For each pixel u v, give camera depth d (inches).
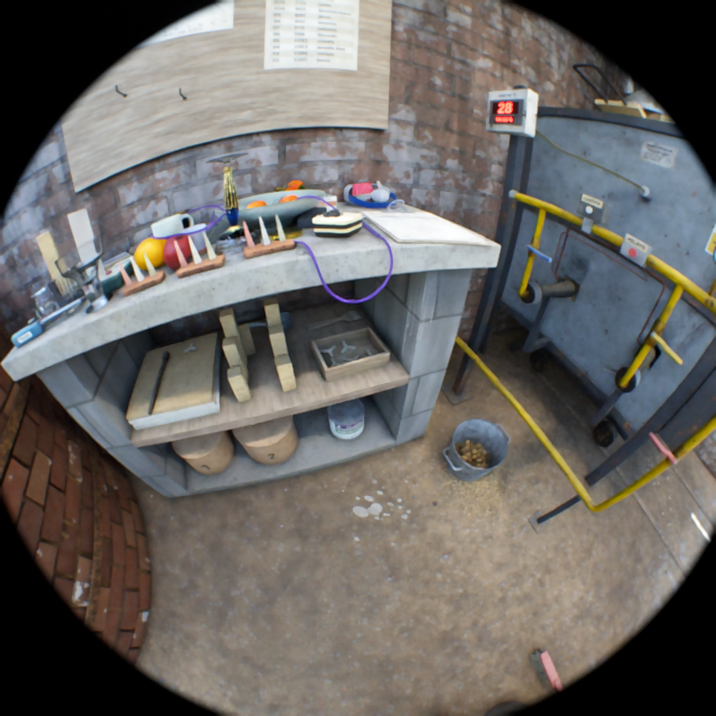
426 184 35.41
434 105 25.78
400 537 31.39
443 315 27.17
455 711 9.45
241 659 14.66
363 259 17.44
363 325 39.07
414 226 21.67
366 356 33.59
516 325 69.84
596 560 22.32
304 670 14.98
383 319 35.33
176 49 9.24
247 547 28.46
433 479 38.48
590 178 22.36
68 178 12.77
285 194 24.95
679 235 13.24
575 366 35.93
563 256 33.30
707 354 12.79
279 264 15.50
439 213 39.68
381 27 14.38
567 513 30.51
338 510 34.55
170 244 13.98
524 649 14.83
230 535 29.40
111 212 19.77
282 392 29.23
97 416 17.70
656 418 20.96
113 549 16.59
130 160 16.44
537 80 22.47
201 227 16.46
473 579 25.33
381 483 38.13
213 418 25.83
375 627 20.78
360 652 17.74
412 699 11.71
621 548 22.10
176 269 15.67
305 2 9.71
